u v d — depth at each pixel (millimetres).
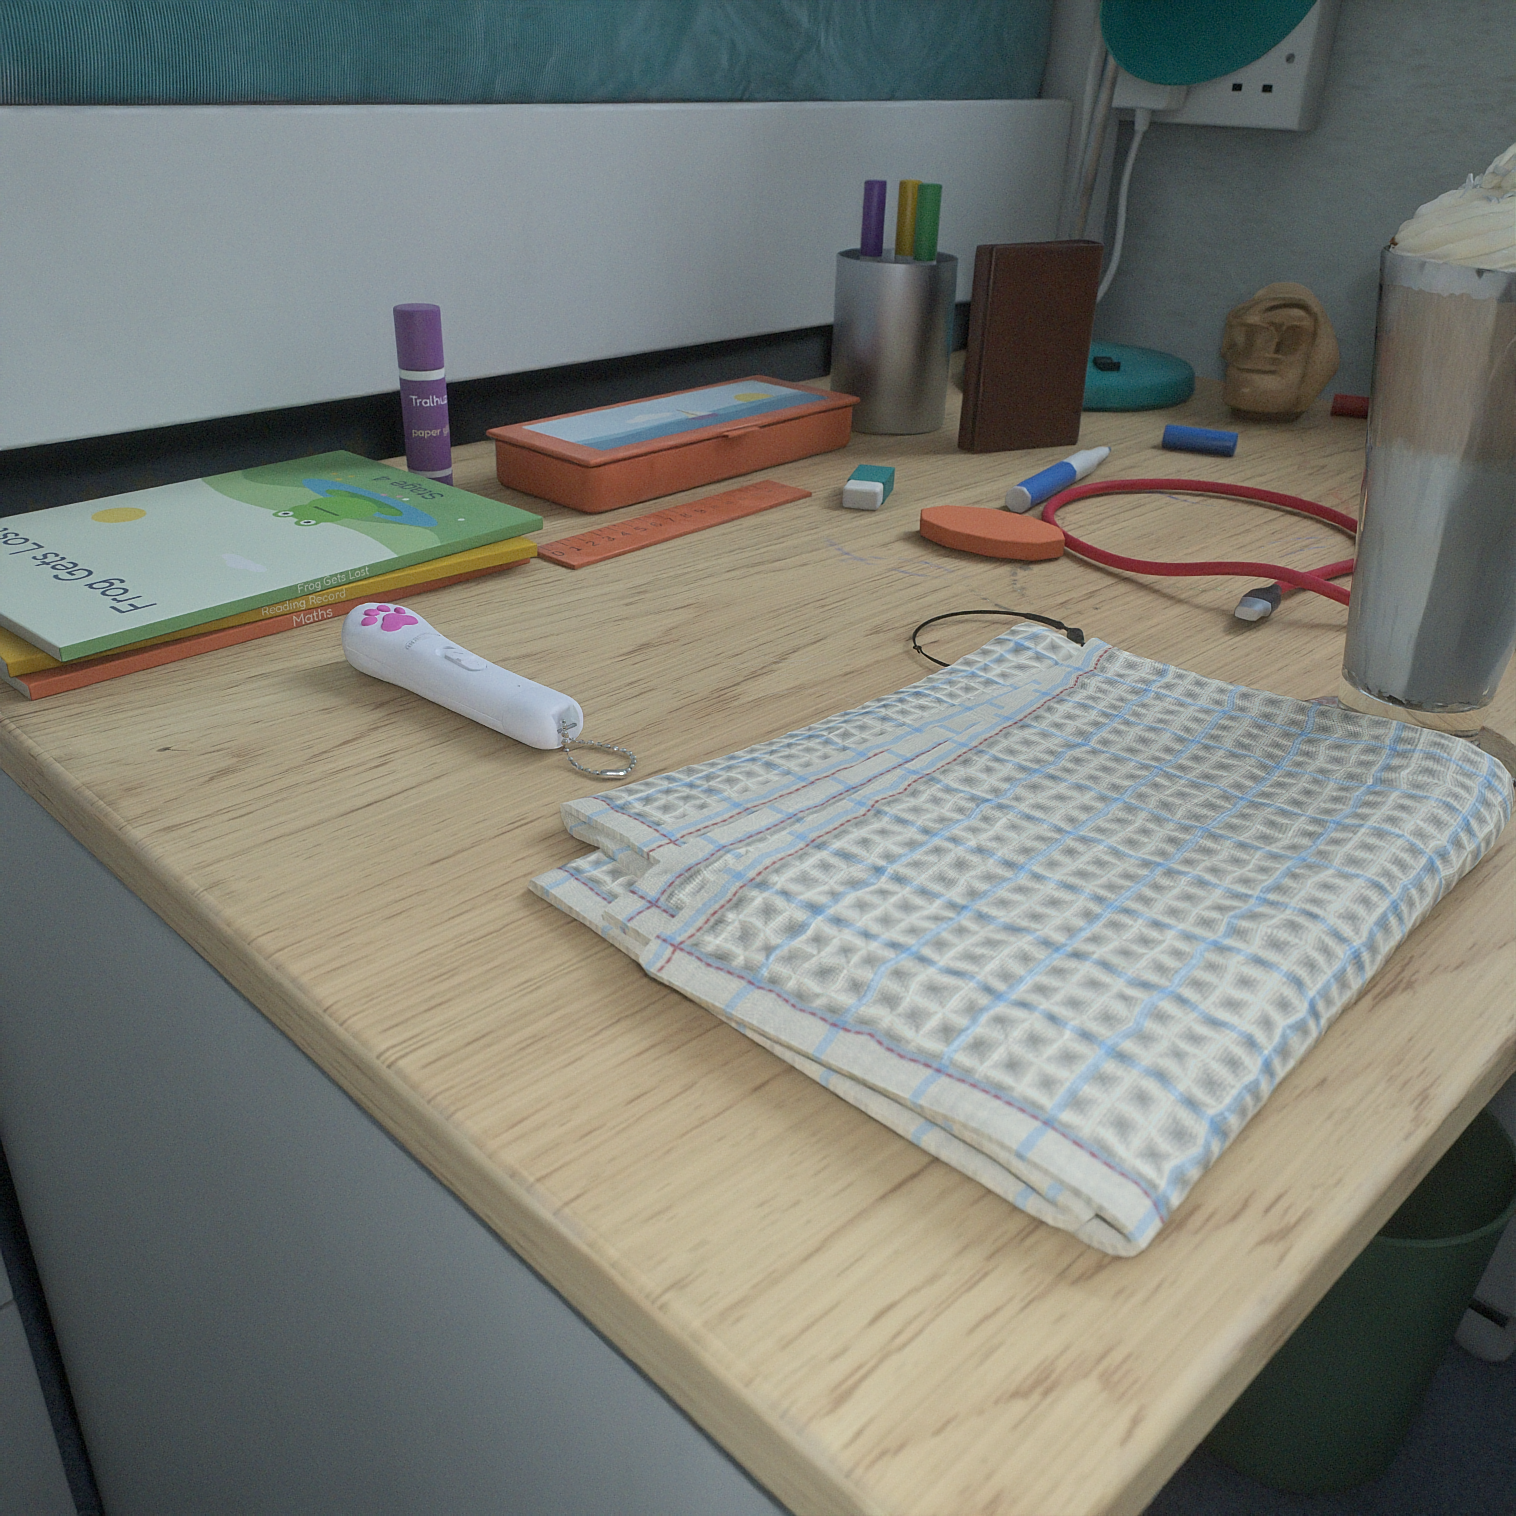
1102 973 315
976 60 957
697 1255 265
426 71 689
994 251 742
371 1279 371
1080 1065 288
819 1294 258
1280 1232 275
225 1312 492
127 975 451
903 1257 266
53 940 506
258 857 387
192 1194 476
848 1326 251
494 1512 357
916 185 801
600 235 766
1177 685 458
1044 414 798
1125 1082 286
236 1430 534
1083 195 924
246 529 582
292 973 341
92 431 615
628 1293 260
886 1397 239
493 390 1757
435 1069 310
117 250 597
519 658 515
